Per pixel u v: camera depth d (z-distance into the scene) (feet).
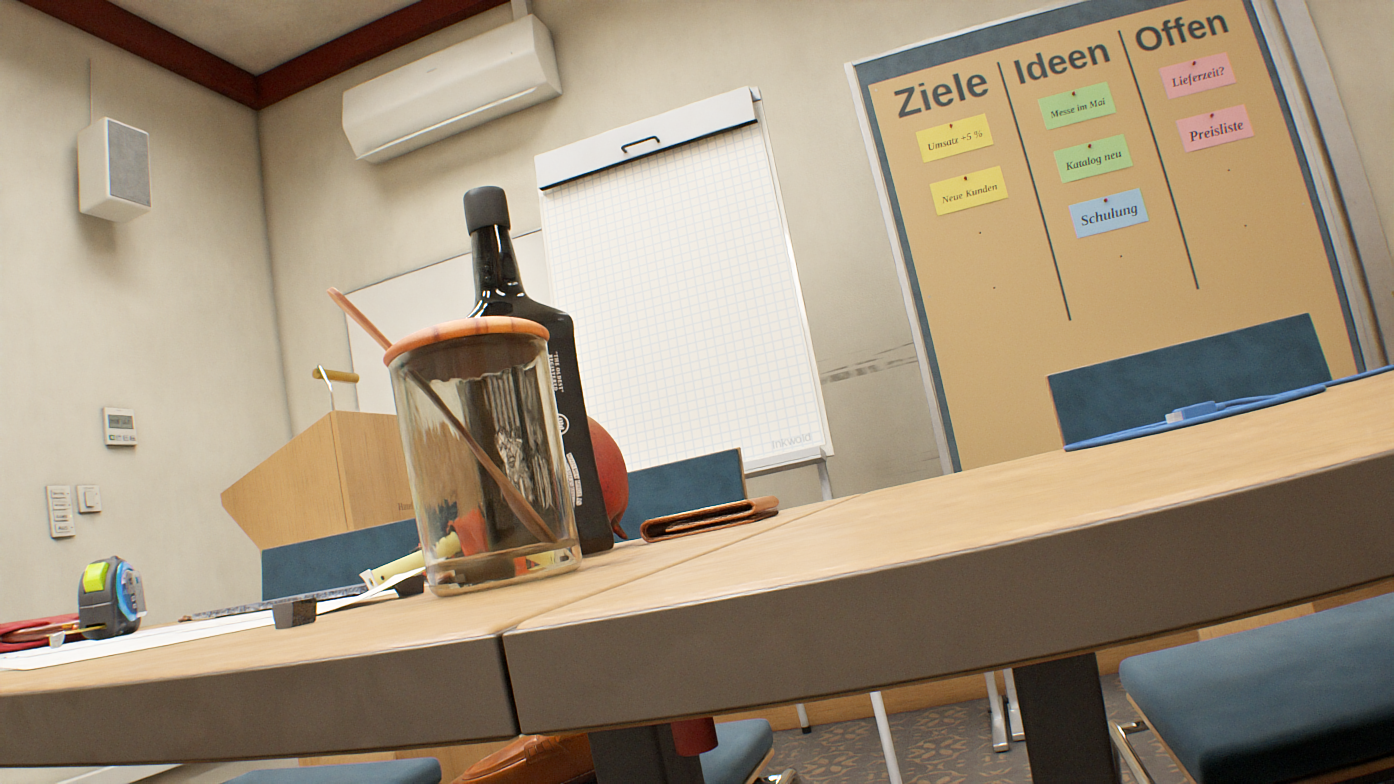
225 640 1.092
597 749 1.675
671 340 7.887
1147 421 3.884
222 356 10.640
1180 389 3.876
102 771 7.529
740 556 0.863
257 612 2.559
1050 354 7.908
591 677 0.586
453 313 10.924
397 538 5.010
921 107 8.375
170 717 0.691
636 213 8.247
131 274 9.471
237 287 11.144
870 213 9.604
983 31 8.246
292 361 11.656
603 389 7.997
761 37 10.080
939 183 8.282
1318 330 7.227
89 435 8.507
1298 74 8.375
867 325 9.540
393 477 7.023
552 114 10.772
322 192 11.701
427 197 11.203
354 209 11.523
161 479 9.312
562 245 8.425
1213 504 0.485
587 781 3.387
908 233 8.341
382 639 0.673
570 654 0.591
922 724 8.504
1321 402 1.274
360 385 11.254
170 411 9.650
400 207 11.312
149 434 9.285
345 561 5.077
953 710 8.733
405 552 4.968
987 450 8.015
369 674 0.635
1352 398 1.127
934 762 7.283
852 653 0.539
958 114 8.271
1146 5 7.813
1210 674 2.969
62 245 8.602
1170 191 7.676
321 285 11.596
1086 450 1.867
